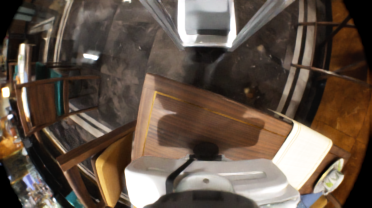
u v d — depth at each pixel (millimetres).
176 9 795
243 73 836
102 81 1074
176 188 93
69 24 991
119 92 1063
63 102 723
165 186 84
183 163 141
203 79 904
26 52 317
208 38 690
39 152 1313
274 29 684
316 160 169
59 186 1094
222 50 824
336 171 129
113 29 920
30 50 316
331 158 156
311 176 183
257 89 842
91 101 1171
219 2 529
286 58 723
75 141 1489
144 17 851
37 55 1143
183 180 93
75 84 1137
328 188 125
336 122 413
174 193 54
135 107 1067
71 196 1152
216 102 189
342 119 357
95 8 885
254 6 668
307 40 615
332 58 481
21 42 651
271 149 190
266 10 225
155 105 209
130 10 848
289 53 704
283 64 742
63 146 1716
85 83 1132
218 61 851
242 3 683
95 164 253
